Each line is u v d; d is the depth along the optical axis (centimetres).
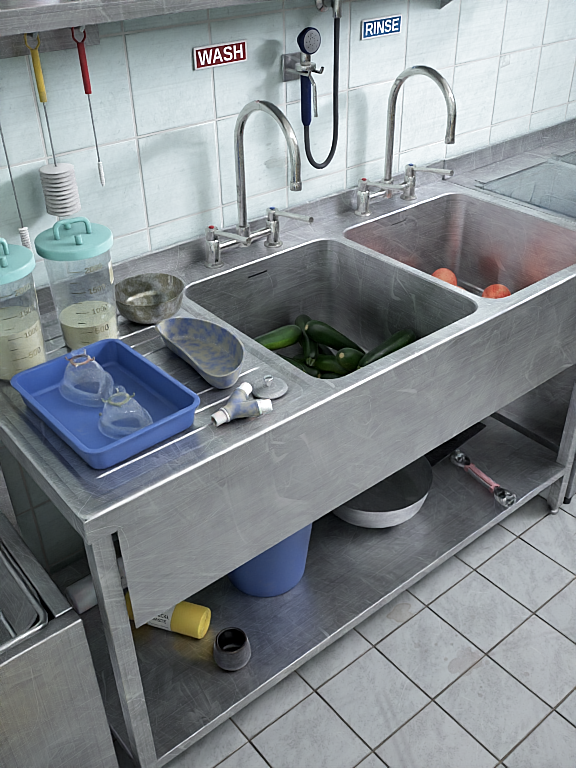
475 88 224.4
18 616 137.4
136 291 167.2
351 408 141.6
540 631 202.8
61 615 130.1
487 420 246.9
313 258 196.5
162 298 167.8
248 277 185.0
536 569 220.6
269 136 184.1
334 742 178.1
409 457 163.6
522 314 167.2
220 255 181.7
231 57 167.8
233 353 148.2
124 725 160.8
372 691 188.9
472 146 235.0
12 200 150.7
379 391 144.9
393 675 192.5
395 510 197.1
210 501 128.2
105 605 125.1
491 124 236.5
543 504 243.0
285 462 136.7
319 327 183.7
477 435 240.5
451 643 200.2
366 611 184.7
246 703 167.0
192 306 165.9
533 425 244.3
